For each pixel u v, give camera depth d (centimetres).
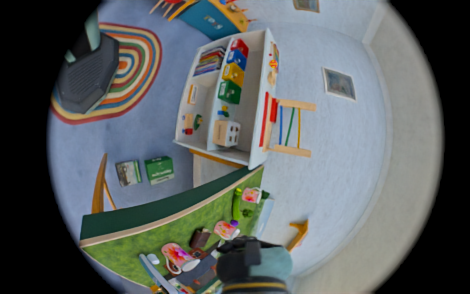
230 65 77.7
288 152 76.0
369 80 44.5
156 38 41.3
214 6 39.6
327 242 61.4
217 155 78.0
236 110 108.7
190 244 23.2
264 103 68.8
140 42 27.9
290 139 90.9
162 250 11.7
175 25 48.9
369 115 52.9
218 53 86.5
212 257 24.0
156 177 75.2
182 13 38.2
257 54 98.6
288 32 82.3
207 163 126.4
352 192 61.0
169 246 14.6
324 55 69.6
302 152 71.9
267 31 59.1
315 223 75.6
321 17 39.2
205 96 123.6
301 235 67.0
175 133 105.1
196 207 30.4
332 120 74.8
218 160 108.2
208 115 122.9
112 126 34.9
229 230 38.6
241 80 95.5
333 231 62.3
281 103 77.4
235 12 62.4
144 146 71.6
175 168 108.9
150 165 69.7
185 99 99.3
